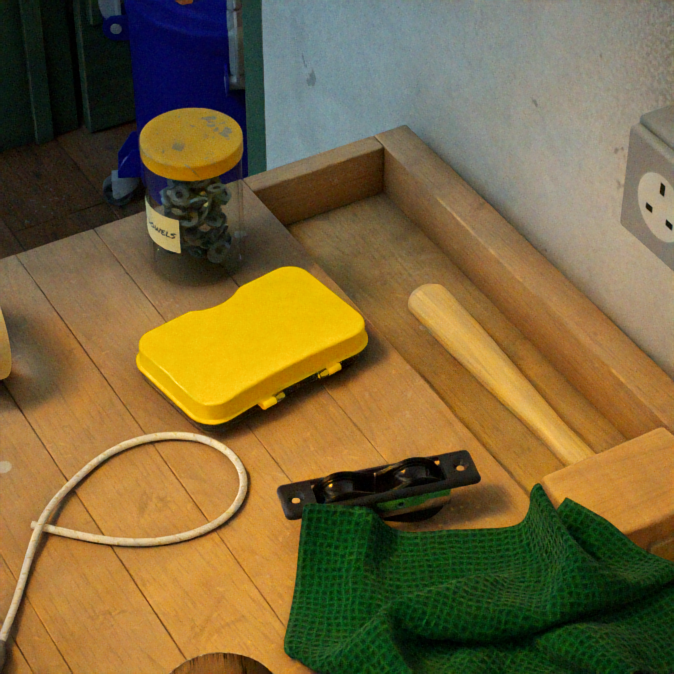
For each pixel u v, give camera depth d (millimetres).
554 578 1283
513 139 1590
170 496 1383
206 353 1447
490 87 1595
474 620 1259
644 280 1485
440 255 1660
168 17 2781
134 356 1494
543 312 1543
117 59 3169
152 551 1344
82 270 1571
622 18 1397
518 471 1467
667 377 1473
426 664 1256
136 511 1372
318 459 1410
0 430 1434
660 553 1363
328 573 1315
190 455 1413
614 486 1371
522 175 1596
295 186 1670
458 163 1686
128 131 3246
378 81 1769
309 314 1480
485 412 1516
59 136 3236
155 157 1482
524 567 1316
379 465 1405
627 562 1322
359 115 1826
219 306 1487
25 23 3071
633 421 1476
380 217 1699
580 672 1254
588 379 1515
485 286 1615
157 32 2784
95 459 1402
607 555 1326
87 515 1370
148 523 1363
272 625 1294
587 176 1508
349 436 1427
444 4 1617
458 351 1516
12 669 1267
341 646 1247
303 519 1319
